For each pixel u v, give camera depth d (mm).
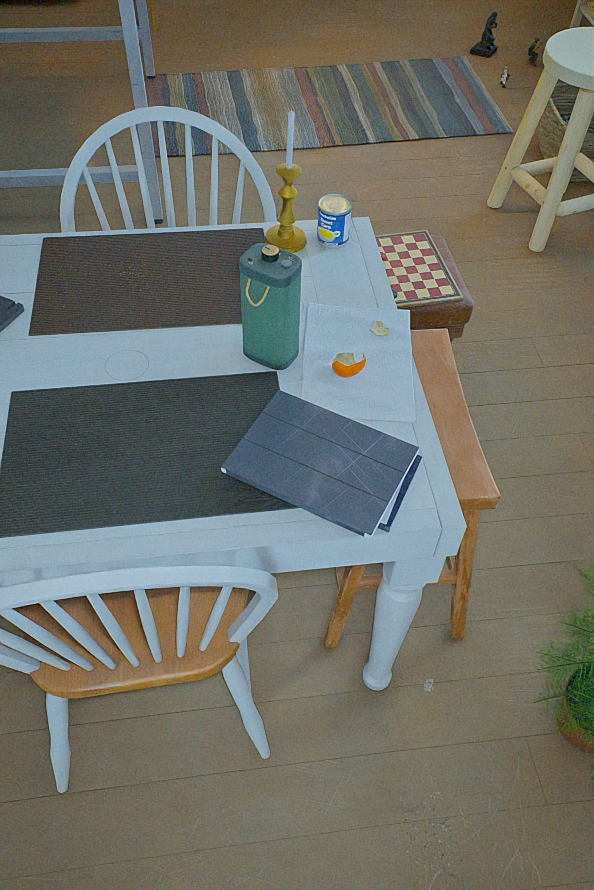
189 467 1170
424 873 1492
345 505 1085
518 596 1878
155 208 2782
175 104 3393
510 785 1598
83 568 1072
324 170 3093
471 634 1811
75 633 1042
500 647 1791
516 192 3016
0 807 1553
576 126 2452
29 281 1448
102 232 1552
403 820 1551
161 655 1264
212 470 1167
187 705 1688
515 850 1522
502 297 2607
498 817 1559
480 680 1739
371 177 3067
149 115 1577
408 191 3009
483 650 1786
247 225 1579
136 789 1577
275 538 1093
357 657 1767
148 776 1593
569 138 2483
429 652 1779
